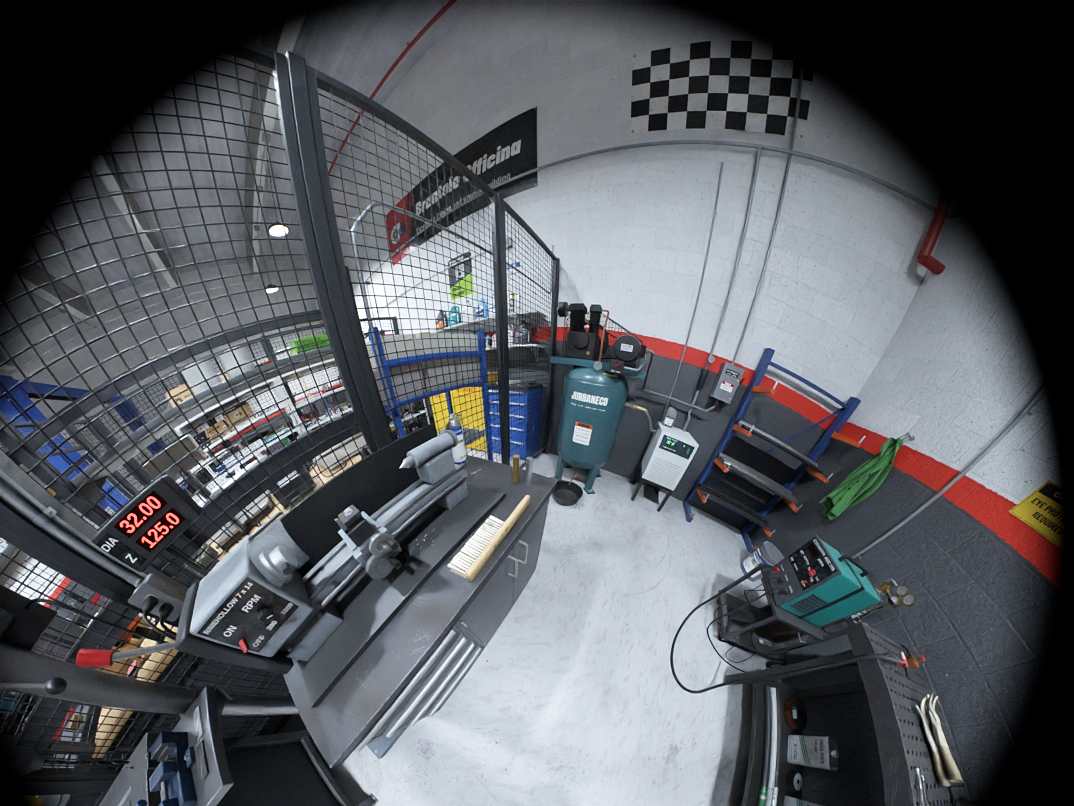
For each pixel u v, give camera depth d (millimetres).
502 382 1202
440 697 610
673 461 1355
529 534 752
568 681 840
